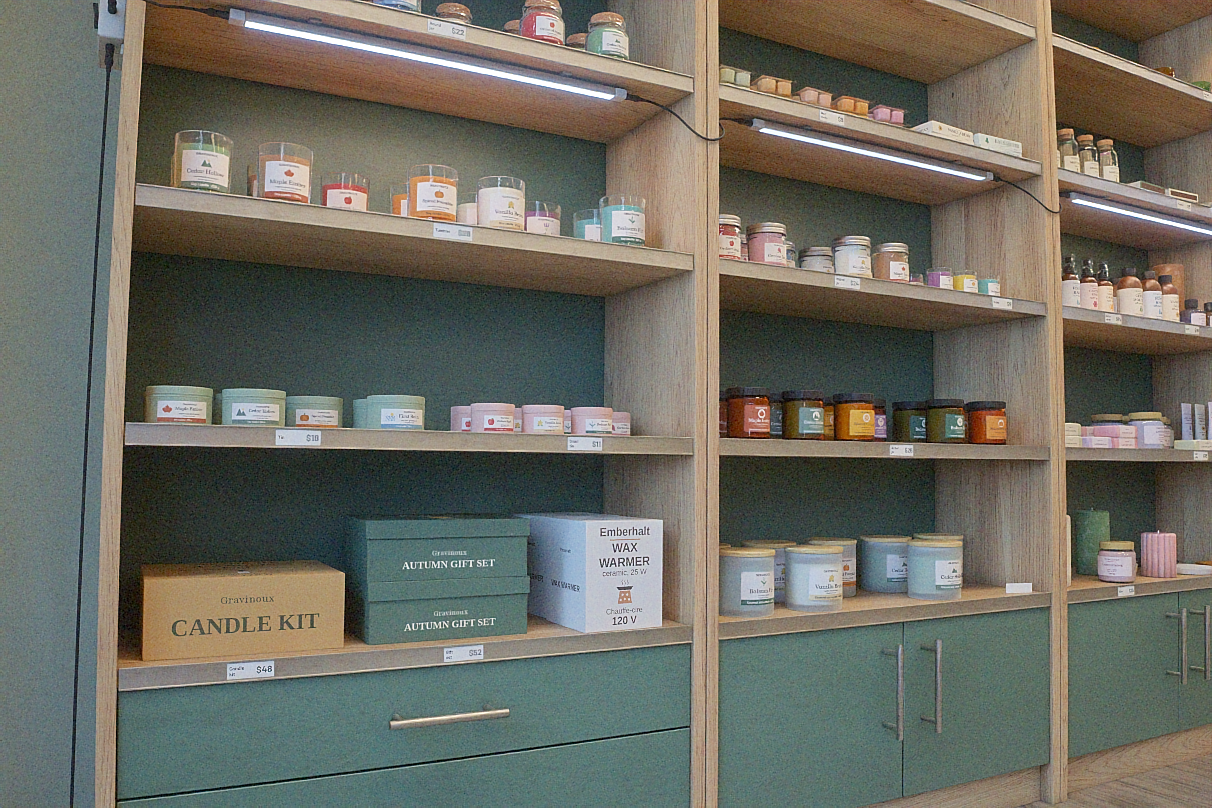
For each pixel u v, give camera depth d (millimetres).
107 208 1401
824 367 2015
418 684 1270
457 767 1289
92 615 1365
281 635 1233
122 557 1378
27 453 1337
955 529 2092
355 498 1543
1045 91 1933
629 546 1450
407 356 1595
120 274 1118
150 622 1161
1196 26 2468
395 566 1316
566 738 1367
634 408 1662
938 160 1832
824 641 1596
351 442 1243
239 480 1461
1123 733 1963
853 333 2058
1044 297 1907
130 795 1100
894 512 2089
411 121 1618
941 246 2156
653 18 1649
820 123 1658
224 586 1204
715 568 1492
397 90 1526
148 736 1113
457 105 1590
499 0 1706
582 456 1739
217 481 1446
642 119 1651
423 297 1613
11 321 1335
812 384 1998
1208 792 1889
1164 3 2384
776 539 1934
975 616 1768
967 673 1751
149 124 1423
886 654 1659
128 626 1377
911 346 2138
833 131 1697
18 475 1330
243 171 1485
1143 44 2605
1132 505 2494
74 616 1354
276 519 1484
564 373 1730
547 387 1713
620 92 1503
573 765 1370
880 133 1712
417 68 1440
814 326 2008
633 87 1510
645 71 1483
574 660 1379
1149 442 2126
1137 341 2277
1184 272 2489
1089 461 2416
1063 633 1874
